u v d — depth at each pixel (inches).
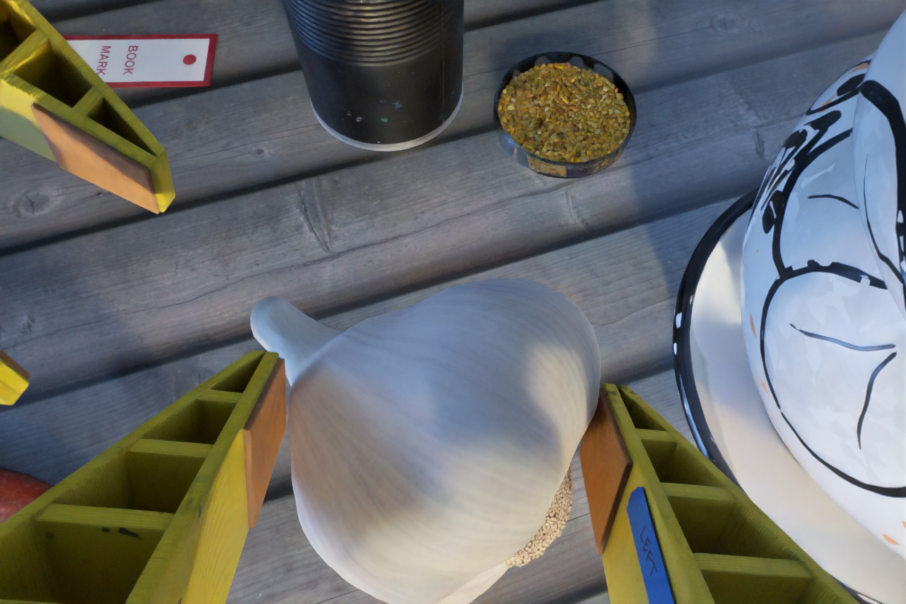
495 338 3.64
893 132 7.35
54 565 2.80
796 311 8.57
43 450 12.91
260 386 3.77
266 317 4.75
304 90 16.71
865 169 7.45
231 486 3.32
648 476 3.42
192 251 14.77
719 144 16.33
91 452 12.91
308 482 3.93
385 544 3.44
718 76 17.22
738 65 17.39
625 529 3.59
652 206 15.54
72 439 13.01
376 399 3.73
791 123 16.65
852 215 8.10
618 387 4.29
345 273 14.64
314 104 15.83
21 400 13.30
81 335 13.90
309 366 4.25
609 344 14.10
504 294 3.96
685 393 12.22
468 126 16.37
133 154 4.32
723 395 13.34
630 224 15.33
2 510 11.22
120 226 14.98
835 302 8.06
